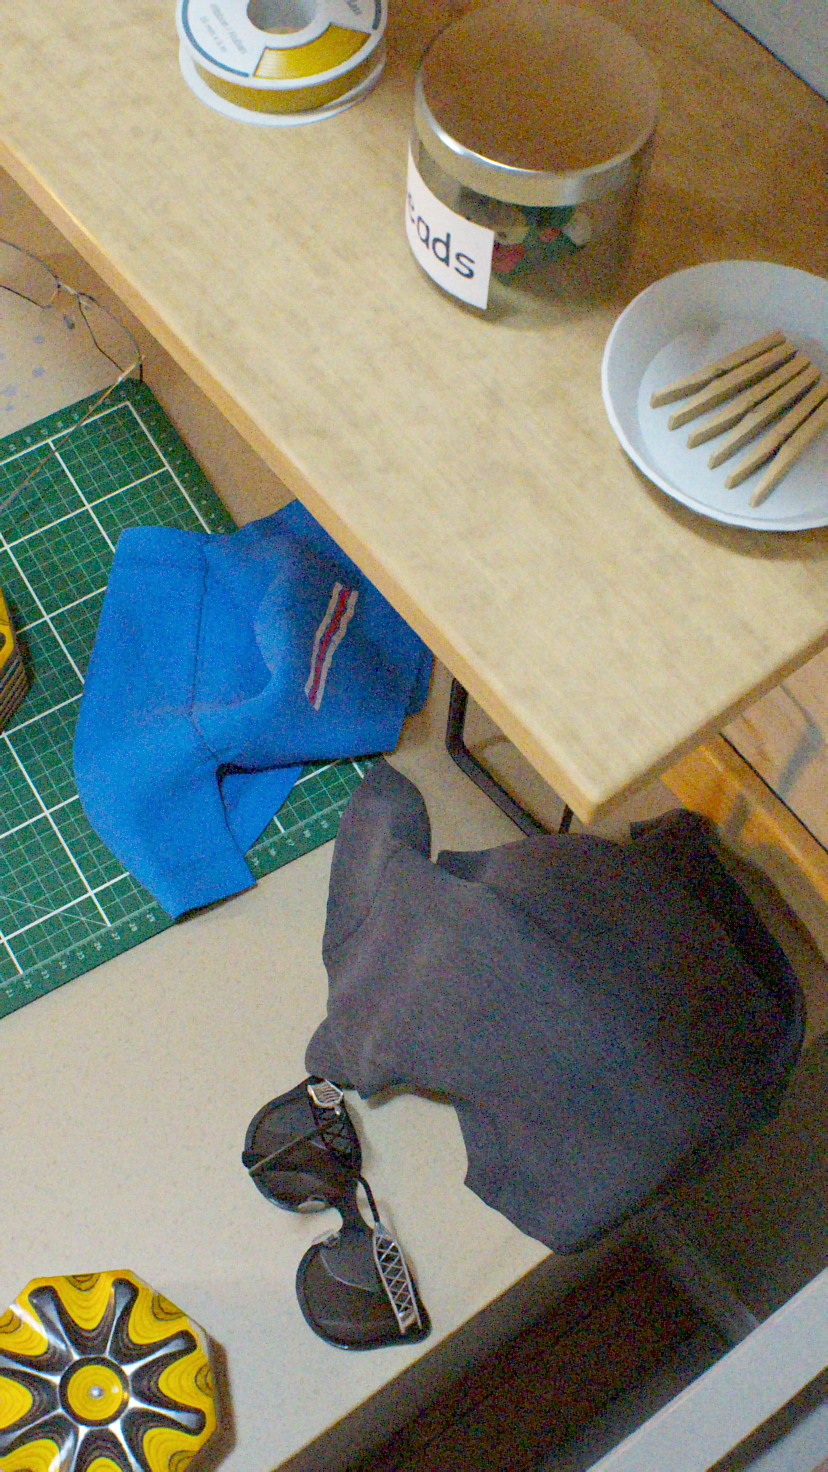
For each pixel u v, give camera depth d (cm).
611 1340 165.5
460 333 57.0
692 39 62.2
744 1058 97.5
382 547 54.0
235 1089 96.4
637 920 93.6
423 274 57.2
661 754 52.0
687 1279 162.8
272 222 58.4
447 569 53.8
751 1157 133.4
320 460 55.1
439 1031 92.1
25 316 114.3
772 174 60.0
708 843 102.5
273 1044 97.4
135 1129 95.4
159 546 106.6
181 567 106.5
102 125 59.8
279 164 59.3
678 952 93.5
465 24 52.8
